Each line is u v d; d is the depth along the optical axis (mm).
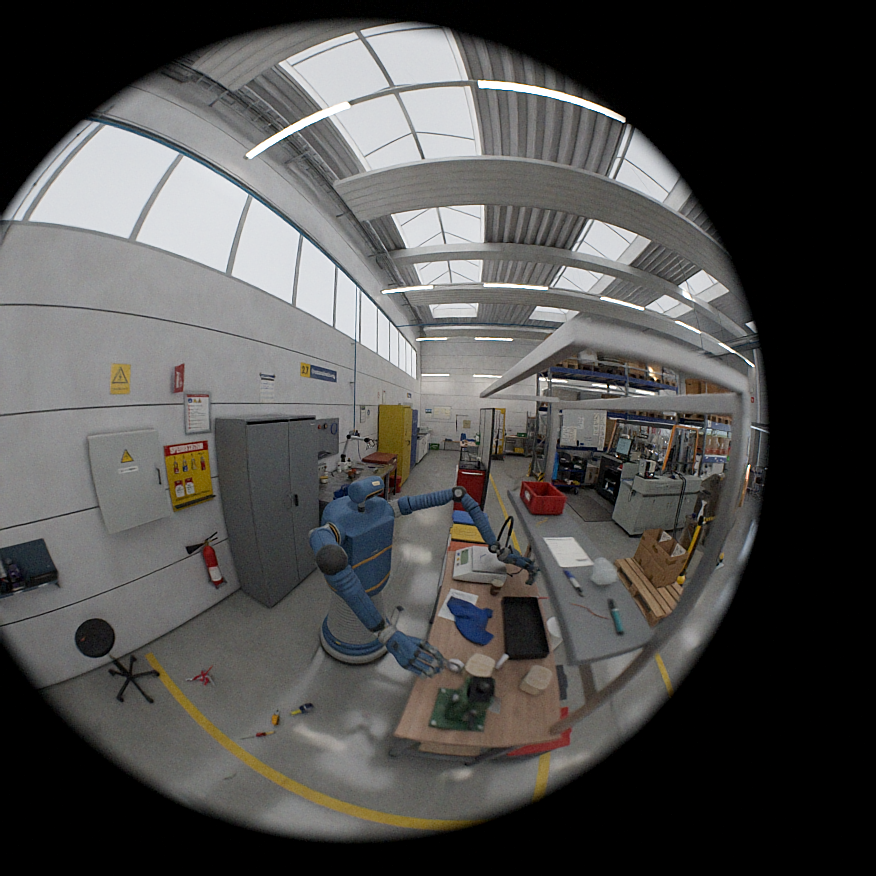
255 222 1732
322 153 1844
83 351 692
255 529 1619
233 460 1638
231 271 1658
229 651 1110
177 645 970
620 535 1895
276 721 578
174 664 778
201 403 1604
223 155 955
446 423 10295
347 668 1132
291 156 1707
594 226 2036
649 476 1615
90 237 432
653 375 2719
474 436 9621
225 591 1732
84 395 747
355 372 3956
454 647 663
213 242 1401
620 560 1314
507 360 8774
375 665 1159
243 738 397
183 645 997
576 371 4111
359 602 671
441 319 9167
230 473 1676
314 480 2336
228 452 1660
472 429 9792
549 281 4292
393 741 492
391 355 6317
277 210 1920
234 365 1875
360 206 2432
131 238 734
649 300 2353
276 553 1812
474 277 5951
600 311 3503
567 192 1026
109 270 684
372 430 5110
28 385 357
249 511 1618
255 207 1654
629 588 923
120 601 783
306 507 2222
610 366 3595
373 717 696
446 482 5680
